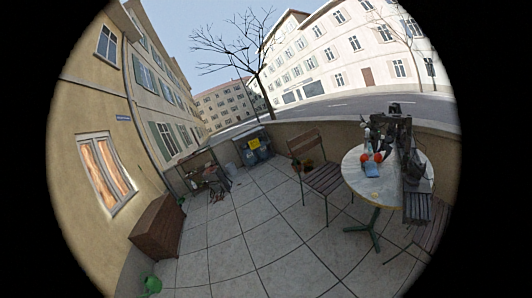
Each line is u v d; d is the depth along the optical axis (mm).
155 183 2116
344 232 729
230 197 2040
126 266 410
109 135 1115
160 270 761
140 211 1288
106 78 916
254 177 2390
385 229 472
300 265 656
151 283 445
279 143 2635
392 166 342
